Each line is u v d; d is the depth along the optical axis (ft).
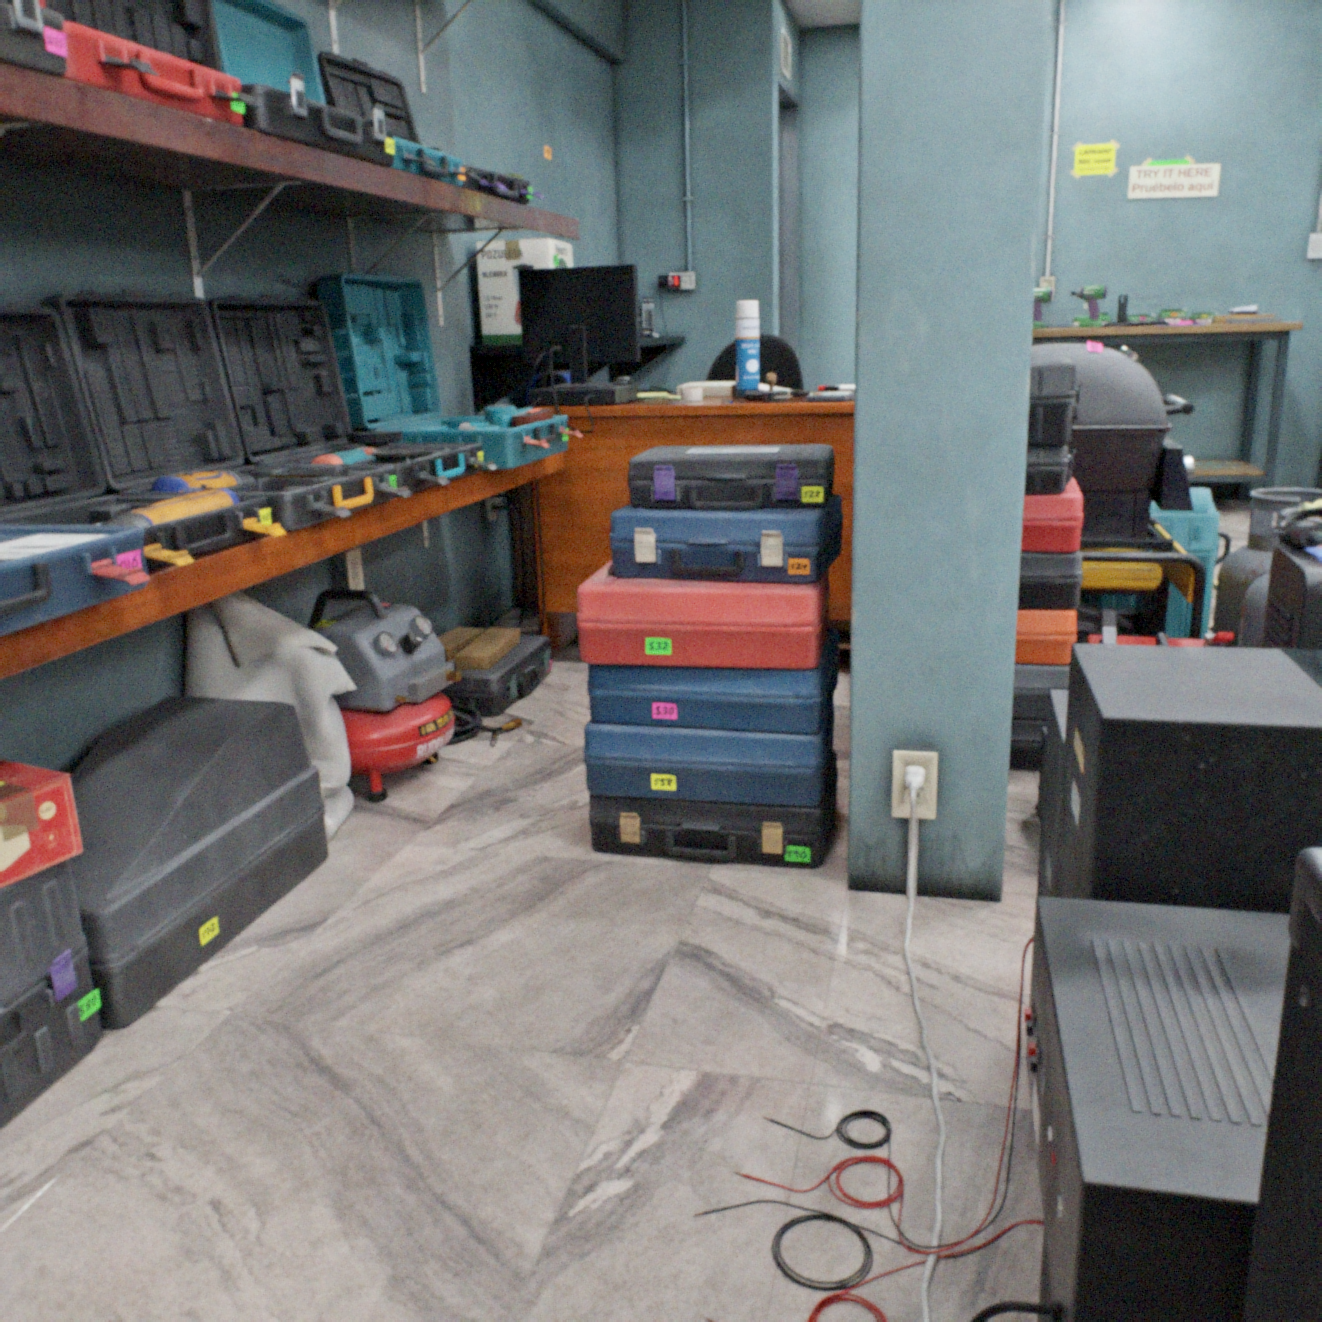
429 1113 4.893
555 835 7.571
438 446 8.646
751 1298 3.911
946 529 6.047
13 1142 4.792
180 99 5.327
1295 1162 1.542
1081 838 3.389
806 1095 4.935
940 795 6.433
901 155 5.630
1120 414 8.779
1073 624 8.059
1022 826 7.495
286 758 6.883
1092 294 18.764
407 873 7.096
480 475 8.813
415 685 8.167
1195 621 8.950
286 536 6.254
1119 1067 2.465
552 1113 4.870
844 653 11.574
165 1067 5.259
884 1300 3.887
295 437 8.411
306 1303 3.945
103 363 6.624
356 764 8.037
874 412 5.976
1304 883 1.527
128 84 4.992
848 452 10.289
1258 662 3.513
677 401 10.730
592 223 16.303
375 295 9.563
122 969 5.489
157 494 6.329
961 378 5.835
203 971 6.056
